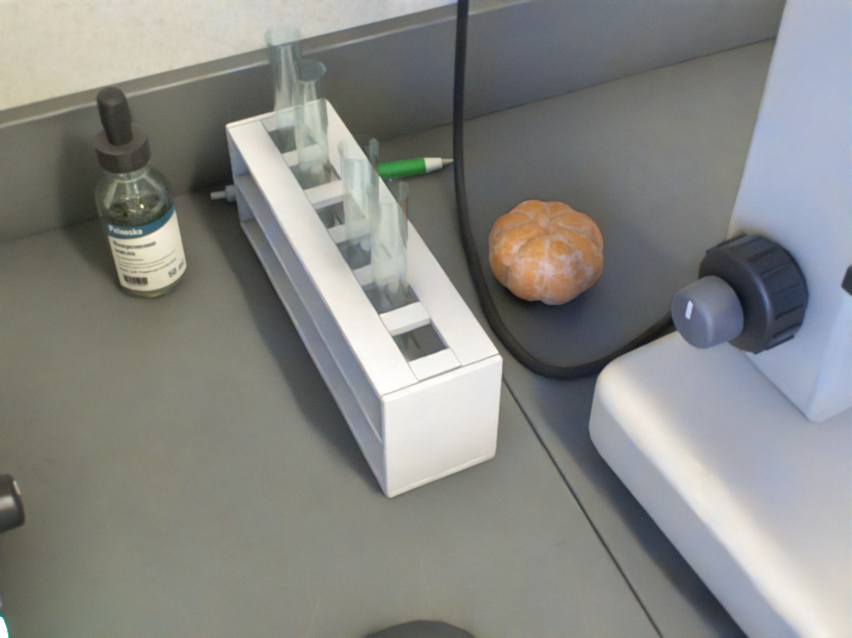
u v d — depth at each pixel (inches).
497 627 19.51
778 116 17.68
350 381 21.04
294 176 24.93
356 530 20.76
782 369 19.89
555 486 21.40
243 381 23.03
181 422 22.35
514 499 21.21
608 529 20.79
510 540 20.63
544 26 27.51
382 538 20.65
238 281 24.86
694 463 19.34
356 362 21.34
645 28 28.83
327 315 22.12
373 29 25.93
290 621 19.57
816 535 18.43
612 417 20.33
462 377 19.64
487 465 21.71
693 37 29.70
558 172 27.26
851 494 18.94
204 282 24.83
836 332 18.35
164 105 24.83
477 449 21.33
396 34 25.97
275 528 20.78
